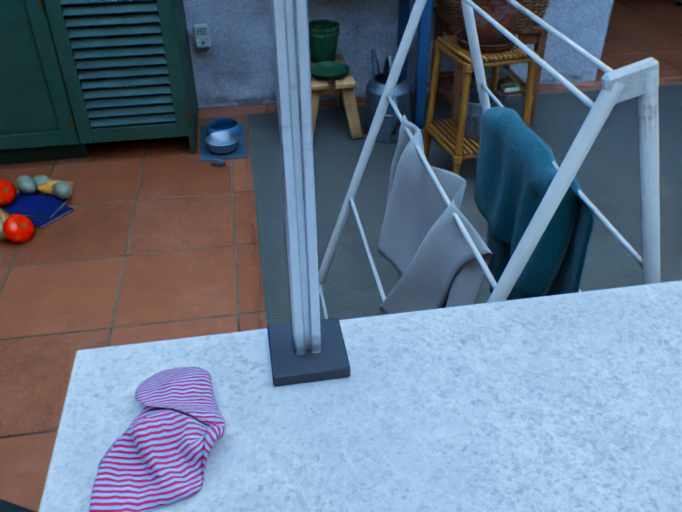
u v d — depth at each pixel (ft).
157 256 6.528
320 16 9.077
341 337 1.738
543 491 1.398
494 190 3.473
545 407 1.587
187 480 1.404
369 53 9.480
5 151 8.094
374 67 9.073
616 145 8.408
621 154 8.202
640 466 1.447
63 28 7.200
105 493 1.365
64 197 7.236
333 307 5.839
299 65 1.256
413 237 3.237
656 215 2.066
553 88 10.049
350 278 6.182
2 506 3.457
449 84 8.902
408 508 1.368
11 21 7.103
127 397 1.626
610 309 1.881
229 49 9.138
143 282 6.185
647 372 1.678
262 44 9.169
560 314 1.865
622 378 1.662
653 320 1.840
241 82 9.434
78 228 6.960
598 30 9.819
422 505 1.373
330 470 1.446
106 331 5.629
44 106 7.678
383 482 1.420
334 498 1.389
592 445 1.494
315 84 8.091
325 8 9.025
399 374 1.680
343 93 8.281
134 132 7.999
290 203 1.427
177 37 7.457
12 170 8.040
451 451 1.484
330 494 1.397
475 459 1.466
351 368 1.699
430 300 2.840
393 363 1.713
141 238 6.793
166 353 1.751
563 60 10.011
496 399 1.609
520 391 1.629
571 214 2.796
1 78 7.424
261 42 9.153
